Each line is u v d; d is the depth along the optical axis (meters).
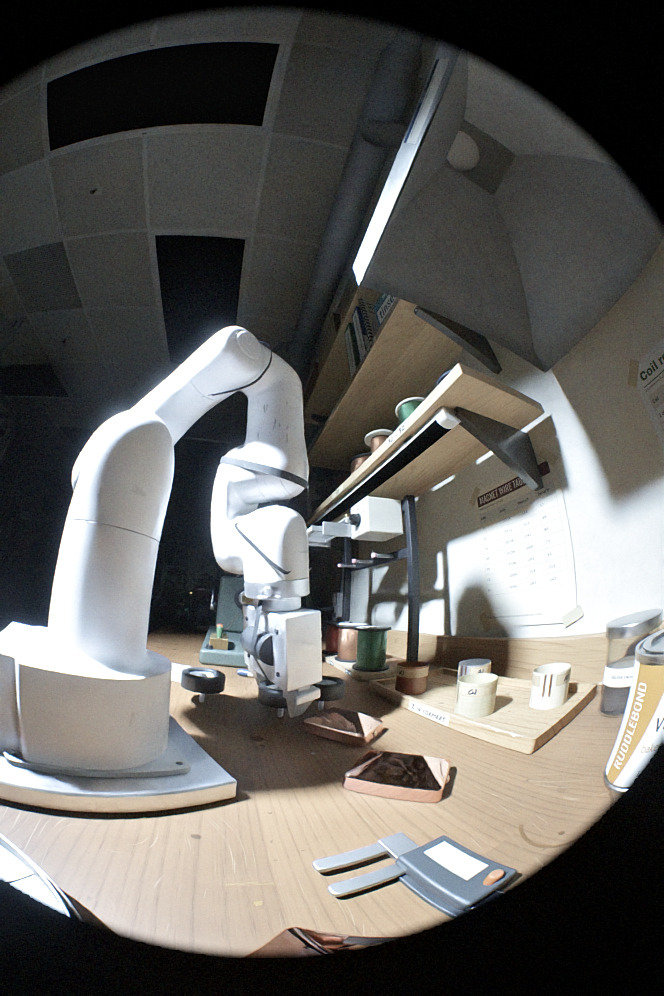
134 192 0.947
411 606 0.487
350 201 0.791
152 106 0.473
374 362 0.633
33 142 0.419
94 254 1.280
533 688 0.181
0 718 0.085
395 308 0.484
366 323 0.648
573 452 0.285
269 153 0.794
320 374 1.043
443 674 0.399
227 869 0.052
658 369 0.102
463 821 0.060
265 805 0.116
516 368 0.407
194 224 1.185
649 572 0.121
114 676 0.139
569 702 0.134
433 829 0.064
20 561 3.199
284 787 0.139
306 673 0.268
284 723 0.268
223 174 0.908
